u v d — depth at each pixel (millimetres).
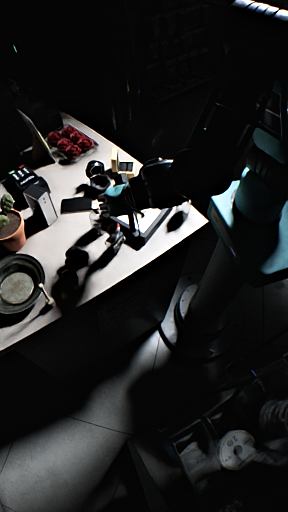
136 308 960
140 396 1227
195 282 1326
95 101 2535
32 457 1281
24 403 1448
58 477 1179
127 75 1862
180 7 1445
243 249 540
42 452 1276
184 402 1116
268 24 151
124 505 984
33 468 1248
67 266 666
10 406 1469
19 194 938
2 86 851
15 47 2174
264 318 1095
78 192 841
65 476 1169
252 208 526
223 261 760
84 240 750
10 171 964
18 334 695
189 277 1343
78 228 777
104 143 905
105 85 1878
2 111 899
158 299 1002
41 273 720
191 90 2105
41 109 939
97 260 705
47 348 896
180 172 337
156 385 1218
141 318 1092
